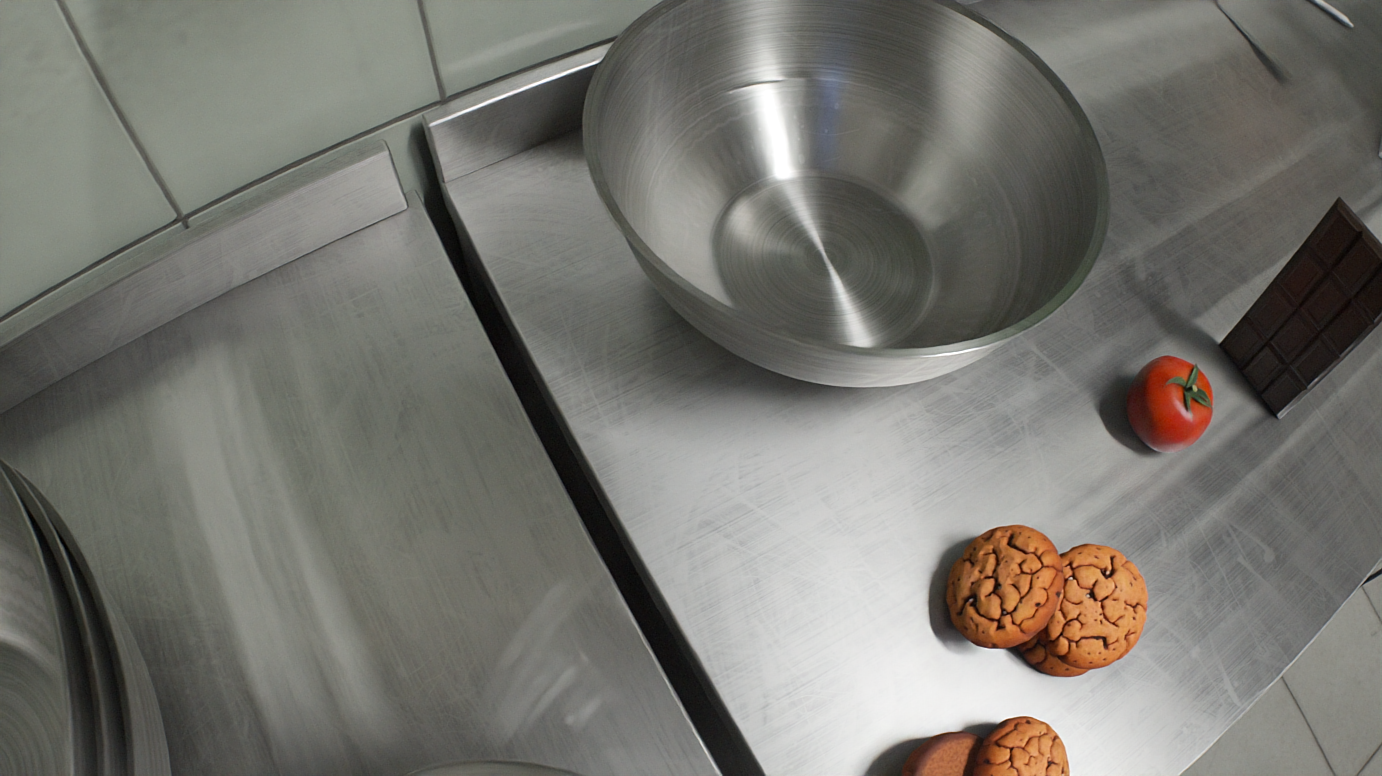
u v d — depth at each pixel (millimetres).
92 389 538
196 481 508
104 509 497
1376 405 533
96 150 460
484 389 539
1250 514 495
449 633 468
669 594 480
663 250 545
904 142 599
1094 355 552
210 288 563
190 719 437
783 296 569
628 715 448
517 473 513
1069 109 489
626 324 561
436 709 447
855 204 607
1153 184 629
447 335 558
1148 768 423
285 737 436
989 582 439
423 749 437
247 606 471
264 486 507
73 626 307
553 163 626
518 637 468
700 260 572
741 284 574
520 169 623
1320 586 468
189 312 568
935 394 538
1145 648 457
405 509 502
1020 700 447
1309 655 1244
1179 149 650
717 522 500
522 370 634
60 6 371
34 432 522
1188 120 669
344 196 566
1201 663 450
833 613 474
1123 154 643
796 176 618
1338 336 446
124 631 361
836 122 609
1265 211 622
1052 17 726
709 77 579
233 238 540
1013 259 533
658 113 561
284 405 534
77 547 343
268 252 568
